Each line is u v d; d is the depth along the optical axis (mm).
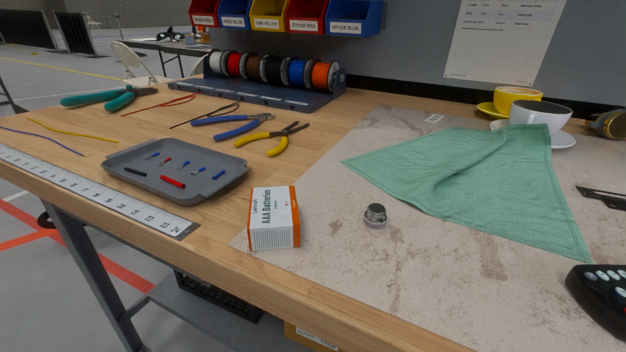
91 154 468
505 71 686
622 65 596
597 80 623
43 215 1387
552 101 802
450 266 279
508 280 266
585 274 246
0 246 1434
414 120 654
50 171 416
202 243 299
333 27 687
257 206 306
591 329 227
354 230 322
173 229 315
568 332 224
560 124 506
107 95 720
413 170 444
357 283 259
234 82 920
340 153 494
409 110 720
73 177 403
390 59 790
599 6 573
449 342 216
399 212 353
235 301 977
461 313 236
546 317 235
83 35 6449
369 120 646
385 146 524
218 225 324
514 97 626
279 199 318
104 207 348
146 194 373
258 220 286
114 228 356
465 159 450
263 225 279
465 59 711
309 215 343
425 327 225
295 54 908
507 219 344
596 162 489
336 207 358
